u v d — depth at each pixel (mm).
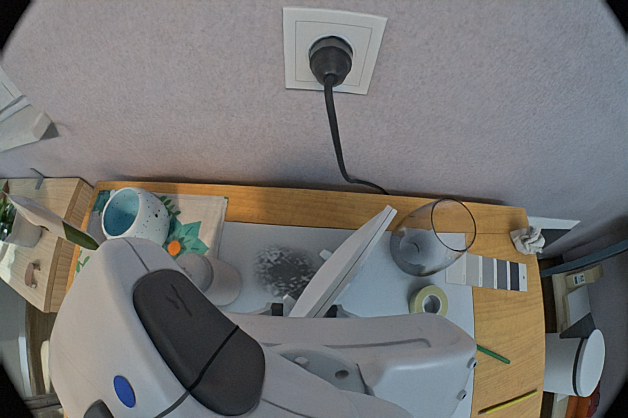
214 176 379
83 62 137
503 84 172
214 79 199
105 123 233
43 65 112
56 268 285
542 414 644
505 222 341
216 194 326
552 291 1046
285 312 265
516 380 218
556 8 76
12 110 169
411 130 261
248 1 129
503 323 263
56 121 202
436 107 222
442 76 184
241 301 266
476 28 128
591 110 148
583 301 741
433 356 78
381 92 214
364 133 274
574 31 83
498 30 122
